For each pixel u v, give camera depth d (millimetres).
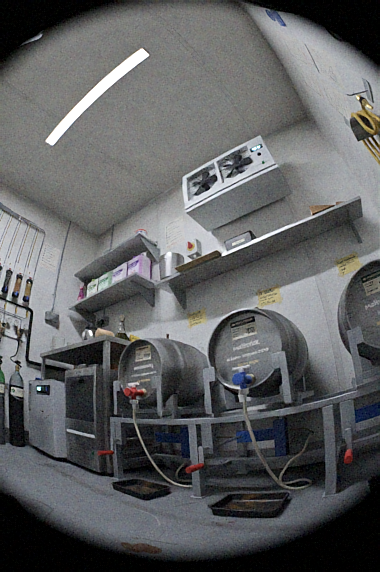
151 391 1159
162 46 1281
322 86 952
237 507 622
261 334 951
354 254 1277
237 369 876
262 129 2006
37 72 1244
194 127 1995
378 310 696
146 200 2762
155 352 1237
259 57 1357
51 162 2118
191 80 1577
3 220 2108
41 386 1582
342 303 777
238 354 977
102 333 1571
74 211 2778
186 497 794
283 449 940
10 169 2053
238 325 1026
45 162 2100
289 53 1017
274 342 906
